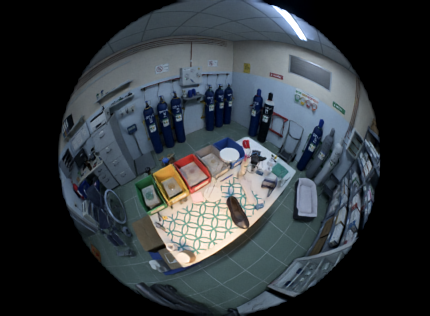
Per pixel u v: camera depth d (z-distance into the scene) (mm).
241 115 3234
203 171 908
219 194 800
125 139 1853
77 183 598
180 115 2269
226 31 1097
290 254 895
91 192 674
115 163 1400
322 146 1484
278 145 2675
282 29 459
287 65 1396
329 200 1440
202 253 492
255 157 1031
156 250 843
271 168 939
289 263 760
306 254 715
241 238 1257
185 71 1783
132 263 582
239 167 1014
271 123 2568
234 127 3287
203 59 1907
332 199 1282
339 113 974
